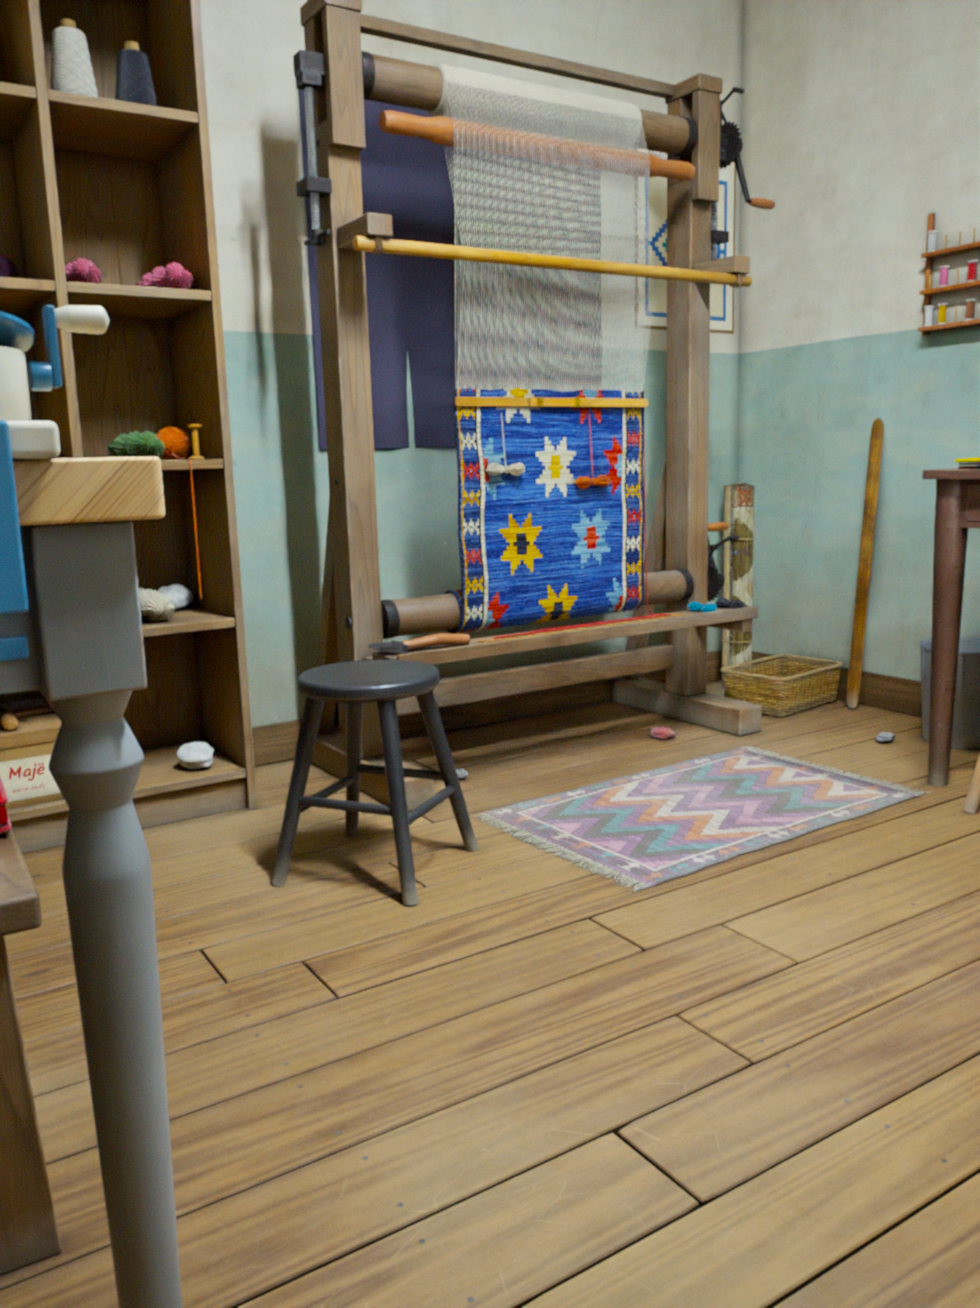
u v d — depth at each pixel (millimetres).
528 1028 1462
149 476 664
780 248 3356
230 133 2546
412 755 2871
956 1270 1007
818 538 3368
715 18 3310
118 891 711
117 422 2488
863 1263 1020
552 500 2713
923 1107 1259
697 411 2994
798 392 3365
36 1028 1502
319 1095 1319
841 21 3067
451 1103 1296
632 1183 1141
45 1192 1046
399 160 2789
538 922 1799
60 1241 1080
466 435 2547
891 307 3042
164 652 2624
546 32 2984
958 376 2891
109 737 700
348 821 2233
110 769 695
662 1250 1043
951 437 2931
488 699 3100
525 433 2639
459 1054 1402
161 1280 775
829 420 3275
